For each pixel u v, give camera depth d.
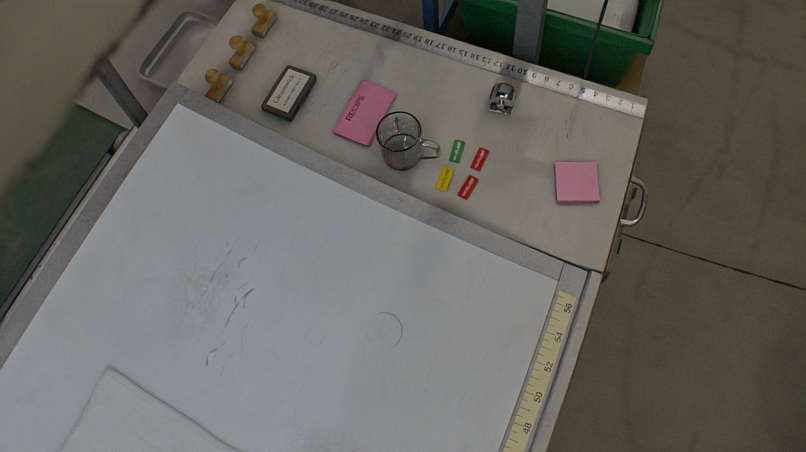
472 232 1.056
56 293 0.905
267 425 0.842
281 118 1.248
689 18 2.465
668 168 2.067
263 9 1.344
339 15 1.407
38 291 0.901
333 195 1.068
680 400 1.596
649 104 2.230
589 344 1.724
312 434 0.843
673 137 2.140
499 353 0.943
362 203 1.066
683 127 2.161
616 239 1.175
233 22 1.410
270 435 0.834
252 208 1.037
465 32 1.680
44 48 0.244
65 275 0.924
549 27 1.494
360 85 1.282
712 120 2.170
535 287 1.012
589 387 1.645
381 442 0.847
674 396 1.605
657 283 1.824
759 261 1.834
